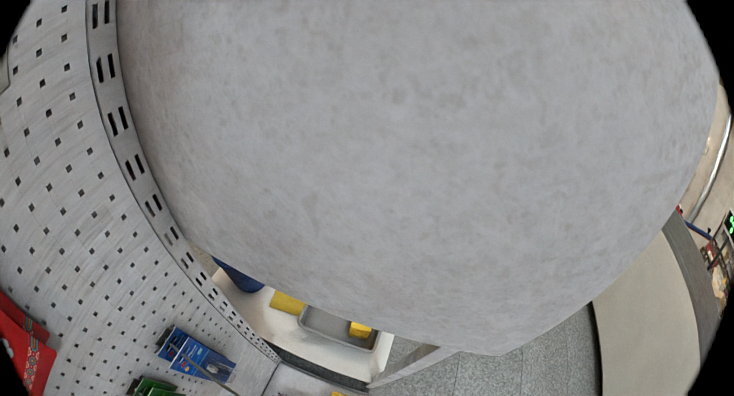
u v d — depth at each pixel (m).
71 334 0.068
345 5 0.057
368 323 0.194
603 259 0.075
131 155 0.145
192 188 0.156
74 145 0.081
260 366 0.564
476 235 0.096
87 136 0.092
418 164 0.085
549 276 0.094
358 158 0.092
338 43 0.066
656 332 0.308
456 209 0.091
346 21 0.061
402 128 0.079
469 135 0.072
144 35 0.080
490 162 0.074
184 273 0.250
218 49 0.078
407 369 0.378
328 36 0.066
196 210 0.177
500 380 0.788
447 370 0.857
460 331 0.156
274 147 0.103
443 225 0.099
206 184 0.144
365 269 0.139
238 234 0.170
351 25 0.061
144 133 0.140
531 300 0.110
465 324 0.147
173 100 0.106
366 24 0.060
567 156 0.060
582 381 0.645
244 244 0.177
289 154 0.103
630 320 0.562
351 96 0.077
